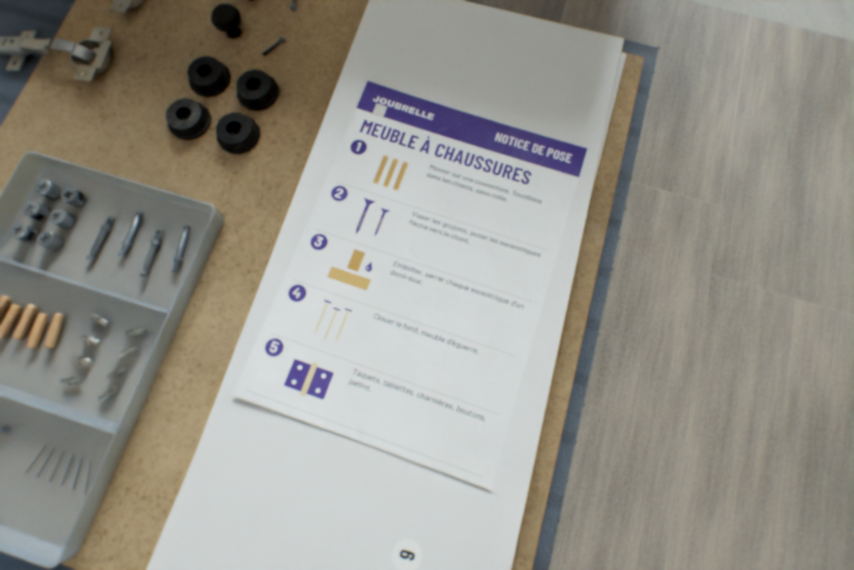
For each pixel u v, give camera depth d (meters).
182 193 0.437
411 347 0.370
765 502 0.379
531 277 0.385
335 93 0.428
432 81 0.432
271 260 0.388
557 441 0.383
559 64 0.437
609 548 0.371
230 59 0.474
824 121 0.467
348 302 0.379
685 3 0.502
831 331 0.414
